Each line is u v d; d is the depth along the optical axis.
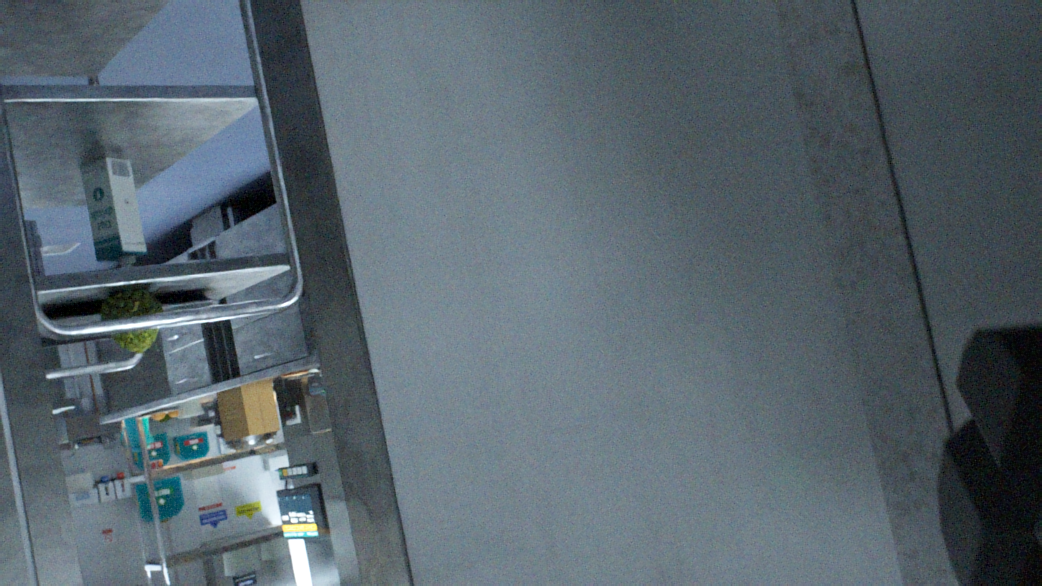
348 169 0.709
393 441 0.705
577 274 0.558
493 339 0.615
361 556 0.745
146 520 9.338
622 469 0.549
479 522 0.645
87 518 9.117
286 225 2.124
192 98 2.071
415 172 0.654
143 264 7.041
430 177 0.643
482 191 0.608
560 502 0.587
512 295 0.598
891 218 0.419
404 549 0.706
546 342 0.581
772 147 0.459
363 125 0.690
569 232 0.559
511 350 0.604
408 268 0.670
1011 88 0.381
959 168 0.399
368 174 0.692
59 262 6.394
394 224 0.677
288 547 9.824
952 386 0.410
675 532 0.526
